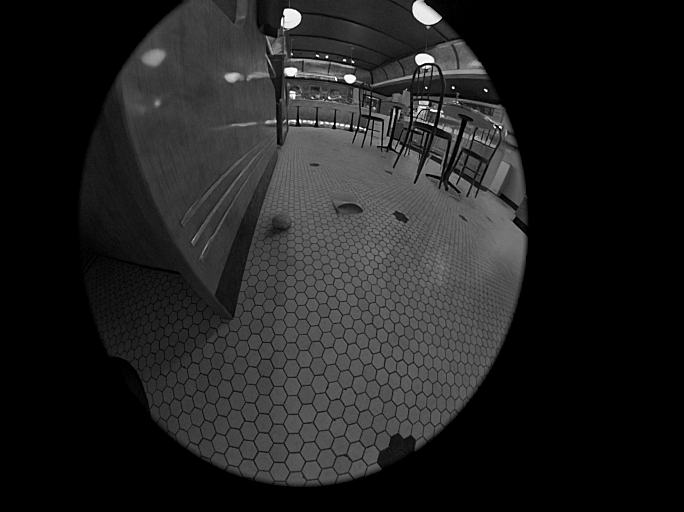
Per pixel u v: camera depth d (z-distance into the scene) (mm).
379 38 2381
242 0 154
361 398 152
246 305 280
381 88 5323
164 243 117
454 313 230
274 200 615
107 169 87
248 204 395
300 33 2841
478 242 436
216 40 123
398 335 227
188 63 92
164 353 162
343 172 939
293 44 3549
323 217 534
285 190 690
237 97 251
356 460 76
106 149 74
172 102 90
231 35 156
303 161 1086
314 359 209
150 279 274
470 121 646
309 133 2833
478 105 1743
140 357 132
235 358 197
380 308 279
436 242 442
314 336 242
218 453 71
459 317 217
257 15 239
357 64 4671
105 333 115
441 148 2364
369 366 192
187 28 66
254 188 456
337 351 219
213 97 163
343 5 1508
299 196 648
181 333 204
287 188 707
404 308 271
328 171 931
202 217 174
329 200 633
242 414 129
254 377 178
